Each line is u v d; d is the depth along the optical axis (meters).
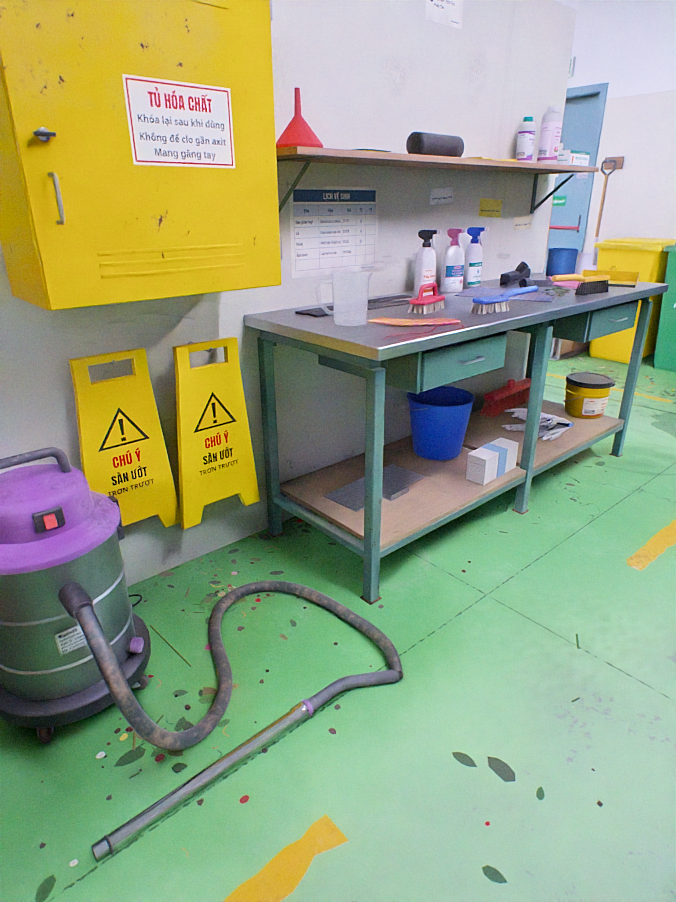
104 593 1.348
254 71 1.380
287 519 2.346
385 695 1.508
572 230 5.542
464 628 1.744
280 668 1.597
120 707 1.173
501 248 2.759
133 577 1.945
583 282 2.284
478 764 1.322
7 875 1.107
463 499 2.082
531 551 2.126
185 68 1.276
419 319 1.804
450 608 1.830
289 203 1.914
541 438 2.531
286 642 1.691
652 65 4.560
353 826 1.192
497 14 2.290
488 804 1.234
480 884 1.089
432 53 2.131
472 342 1.783
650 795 1.251
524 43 2.443
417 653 1.648
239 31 1.329
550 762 1.326
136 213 1.297
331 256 2.094
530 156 2.476
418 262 2.226
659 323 4.318
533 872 1.108
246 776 1.297
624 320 2.460
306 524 2.308
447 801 1.240
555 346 4.796
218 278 1.478
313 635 1.718
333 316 1.888
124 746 1.370
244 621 1.777
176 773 1.304
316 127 1.901
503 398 2.907
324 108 1.900
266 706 1.477
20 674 1.316
